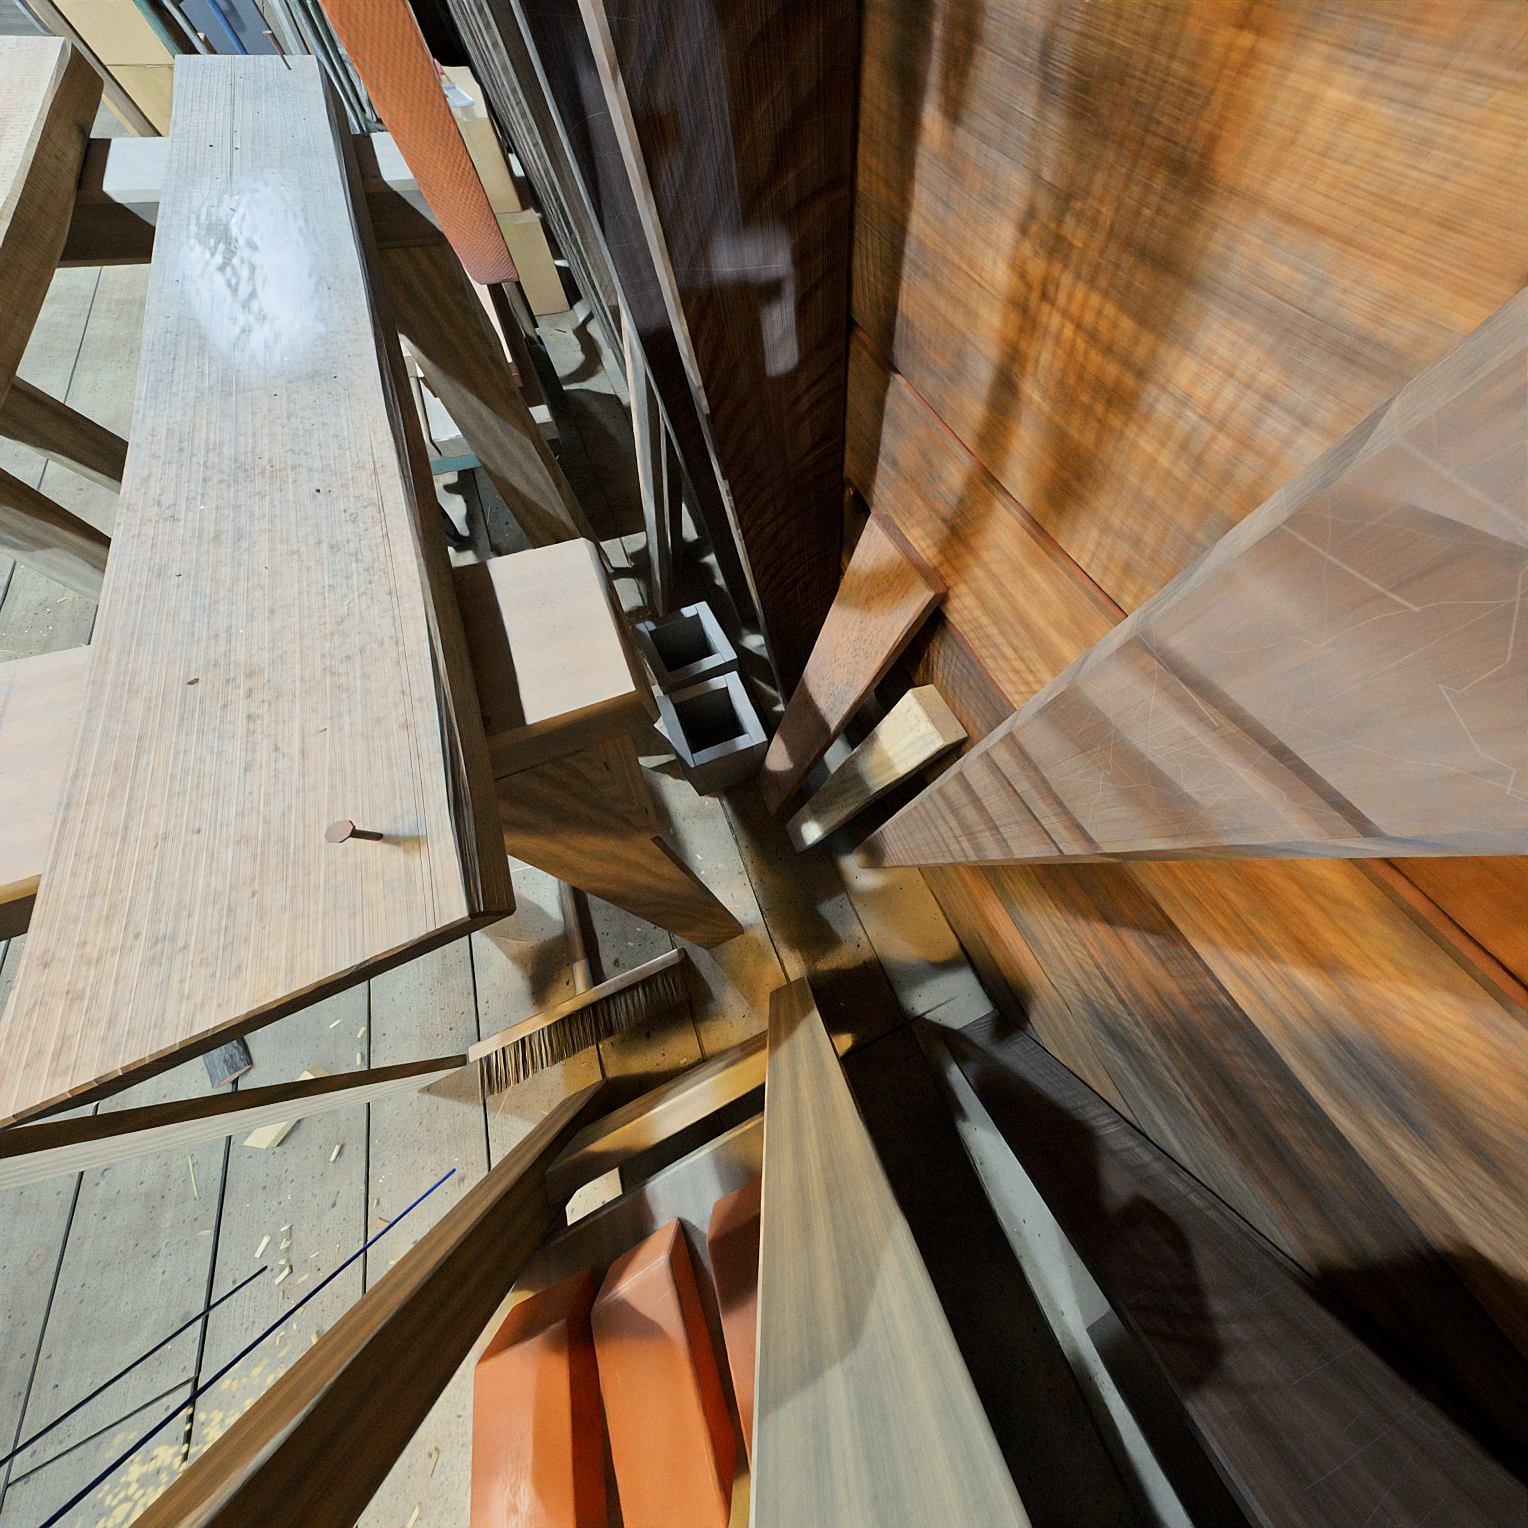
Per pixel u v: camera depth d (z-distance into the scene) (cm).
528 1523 36.1
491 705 19.5
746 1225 42.7
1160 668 5.8
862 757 50.0
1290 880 17.6
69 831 14.5
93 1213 63.8
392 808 15.0
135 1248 62.4
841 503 42.6
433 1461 55.0
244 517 20.5
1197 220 12.5
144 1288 60.9
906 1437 12.9
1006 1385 58.3
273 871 14.1
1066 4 13.4
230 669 17.2
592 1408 40.8
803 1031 48.0
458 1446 55.7
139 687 16.7
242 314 27.3
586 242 67.9
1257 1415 23.7
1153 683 6.0
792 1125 30.5
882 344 27.0
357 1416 28.8
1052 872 35.2
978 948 68.9
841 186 23.6
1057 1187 39.2
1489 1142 15.8
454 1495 54.3
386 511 21.0
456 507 124.4
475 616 21.6
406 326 48.0
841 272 26.6
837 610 42.0
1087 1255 33.5
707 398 29.4
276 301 27.9
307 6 132.9
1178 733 6.0
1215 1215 32.5
